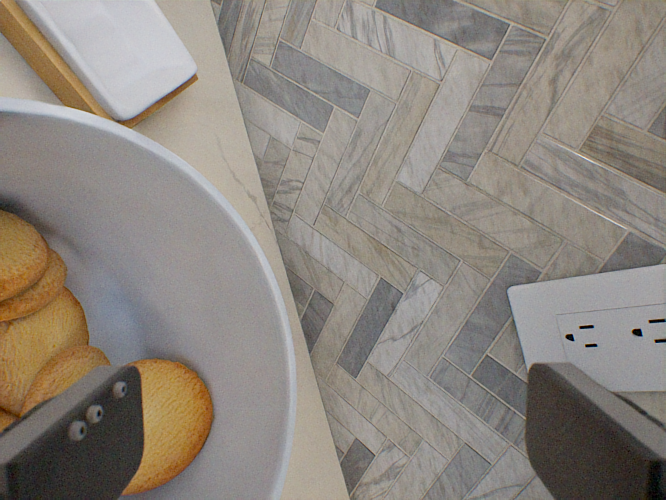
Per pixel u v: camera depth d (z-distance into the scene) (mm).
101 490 81
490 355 361
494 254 344
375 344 418
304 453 434
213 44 440
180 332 284
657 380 297
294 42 403
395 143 370
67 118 168
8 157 193
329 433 466
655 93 275
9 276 197
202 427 247
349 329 429
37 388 229
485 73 324
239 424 246
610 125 290
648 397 307
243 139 448
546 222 320
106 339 304
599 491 72
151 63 349
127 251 273
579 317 315
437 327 380
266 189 452
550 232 321
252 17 422
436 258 369
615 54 281
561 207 313
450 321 373
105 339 304
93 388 82
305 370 456
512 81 315
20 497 60
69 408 75
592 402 76
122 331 308
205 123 414
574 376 86
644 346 297
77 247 286
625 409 74
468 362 371
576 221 310
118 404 87
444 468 403
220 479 236
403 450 423
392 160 374
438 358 385
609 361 311
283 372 237
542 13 298
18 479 60
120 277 294
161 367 264
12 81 295
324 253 428
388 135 371
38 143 184
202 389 260
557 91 302
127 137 186
